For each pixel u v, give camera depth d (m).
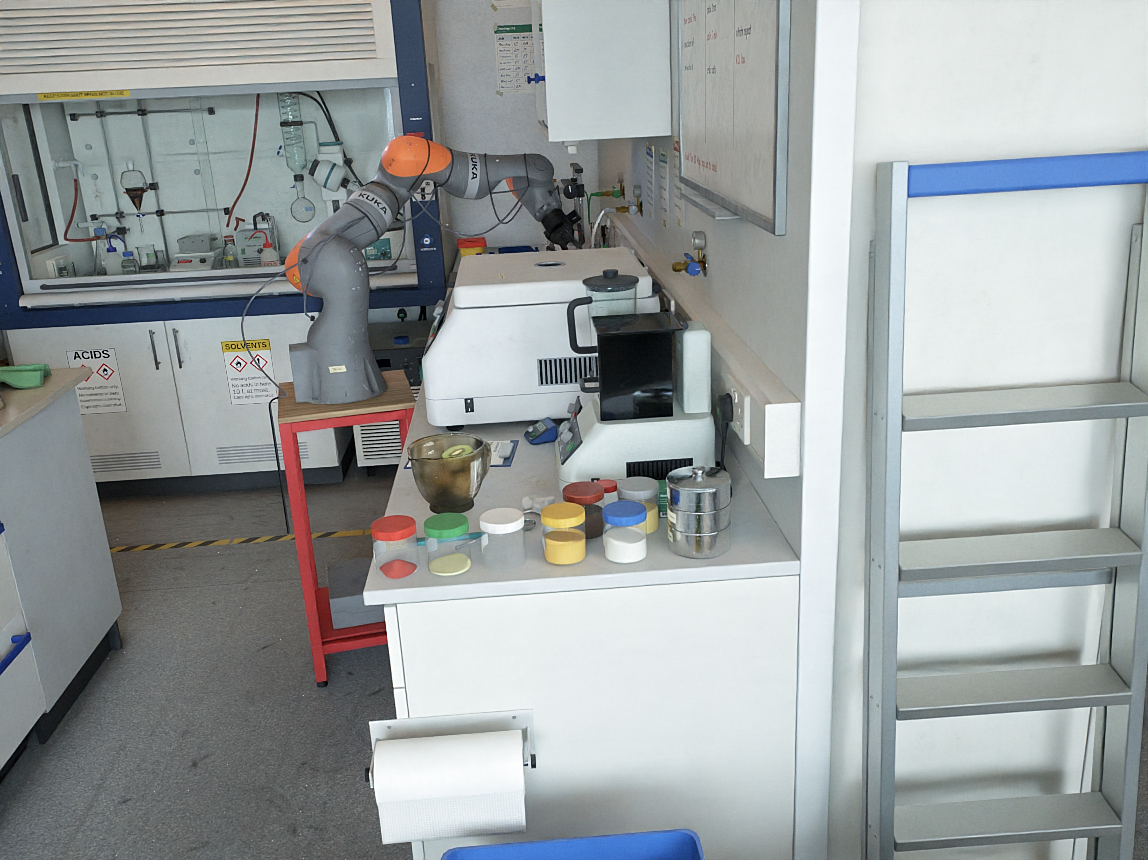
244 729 2.854
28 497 2.769
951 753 1.818
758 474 1.923
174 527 4.230
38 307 4.242
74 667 2.975
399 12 3.892
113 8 3.843
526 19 4.743
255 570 3.807
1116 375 1.608
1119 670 1.641
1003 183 1.428
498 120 4.877
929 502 1.659
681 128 2.445
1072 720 1.810
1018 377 1.599
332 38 3.920
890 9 1.416
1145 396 1.514
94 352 4.296
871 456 1.571
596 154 4.953
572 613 1.664
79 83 3.908
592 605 1.661
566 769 1.759
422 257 4.189
